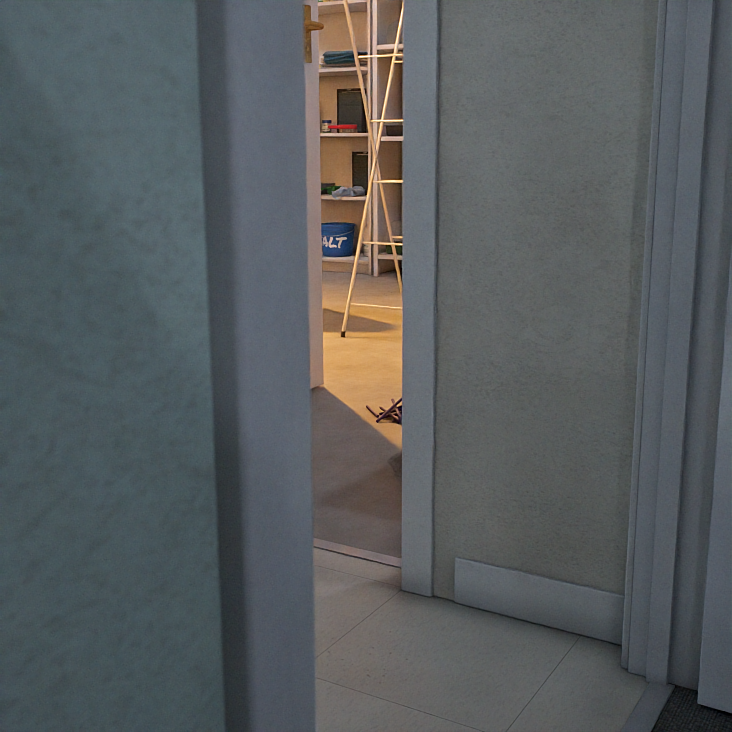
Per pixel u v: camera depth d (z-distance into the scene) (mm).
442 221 1464
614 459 1398
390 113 5405
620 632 1435
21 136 275
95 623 321
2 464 282
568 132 1342
